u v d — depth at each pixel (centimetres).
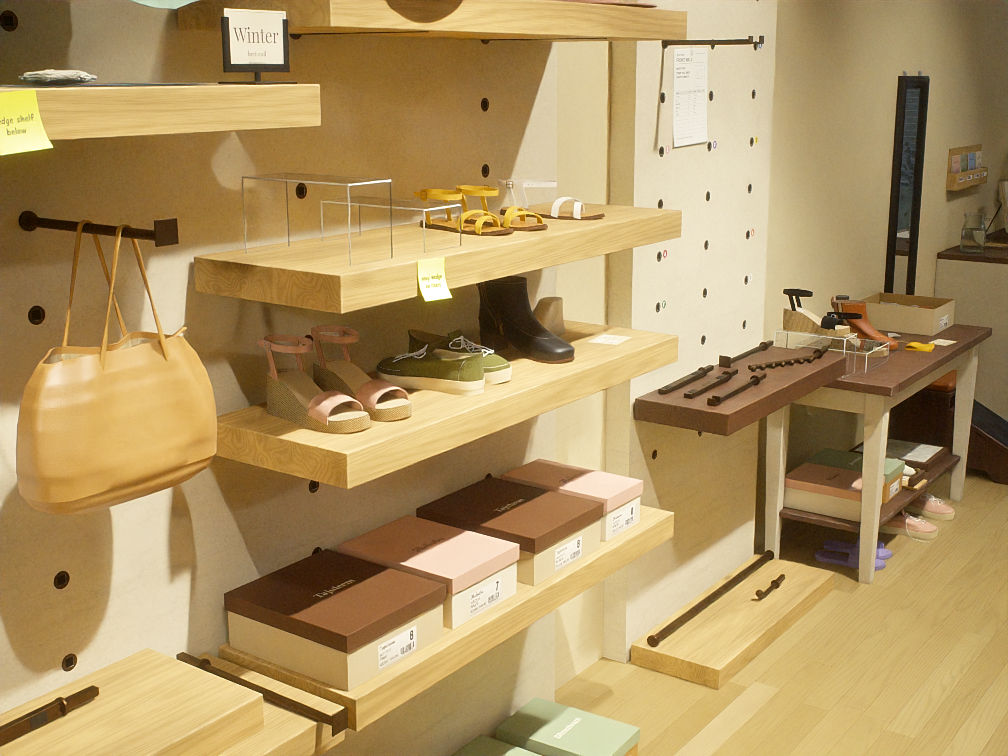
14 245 197.5
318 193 251.0
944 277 617.8
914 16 546.5
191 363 199.4
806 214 477.3
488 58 290.4
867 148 521.0
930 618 417.1
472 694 319.9
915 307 503.2
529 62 303.8
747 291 423.5
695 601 415.7
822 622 414.5
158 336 201.3
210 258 223.3
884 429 431.7
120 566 222.8
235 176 232.7
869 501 438.0
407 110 269.6
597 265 357.5
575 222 275.4
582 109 340.4
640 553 305.1
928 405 564.6
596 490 300.2
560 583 275.9
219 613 244.0
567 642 371.9
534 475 311.1
